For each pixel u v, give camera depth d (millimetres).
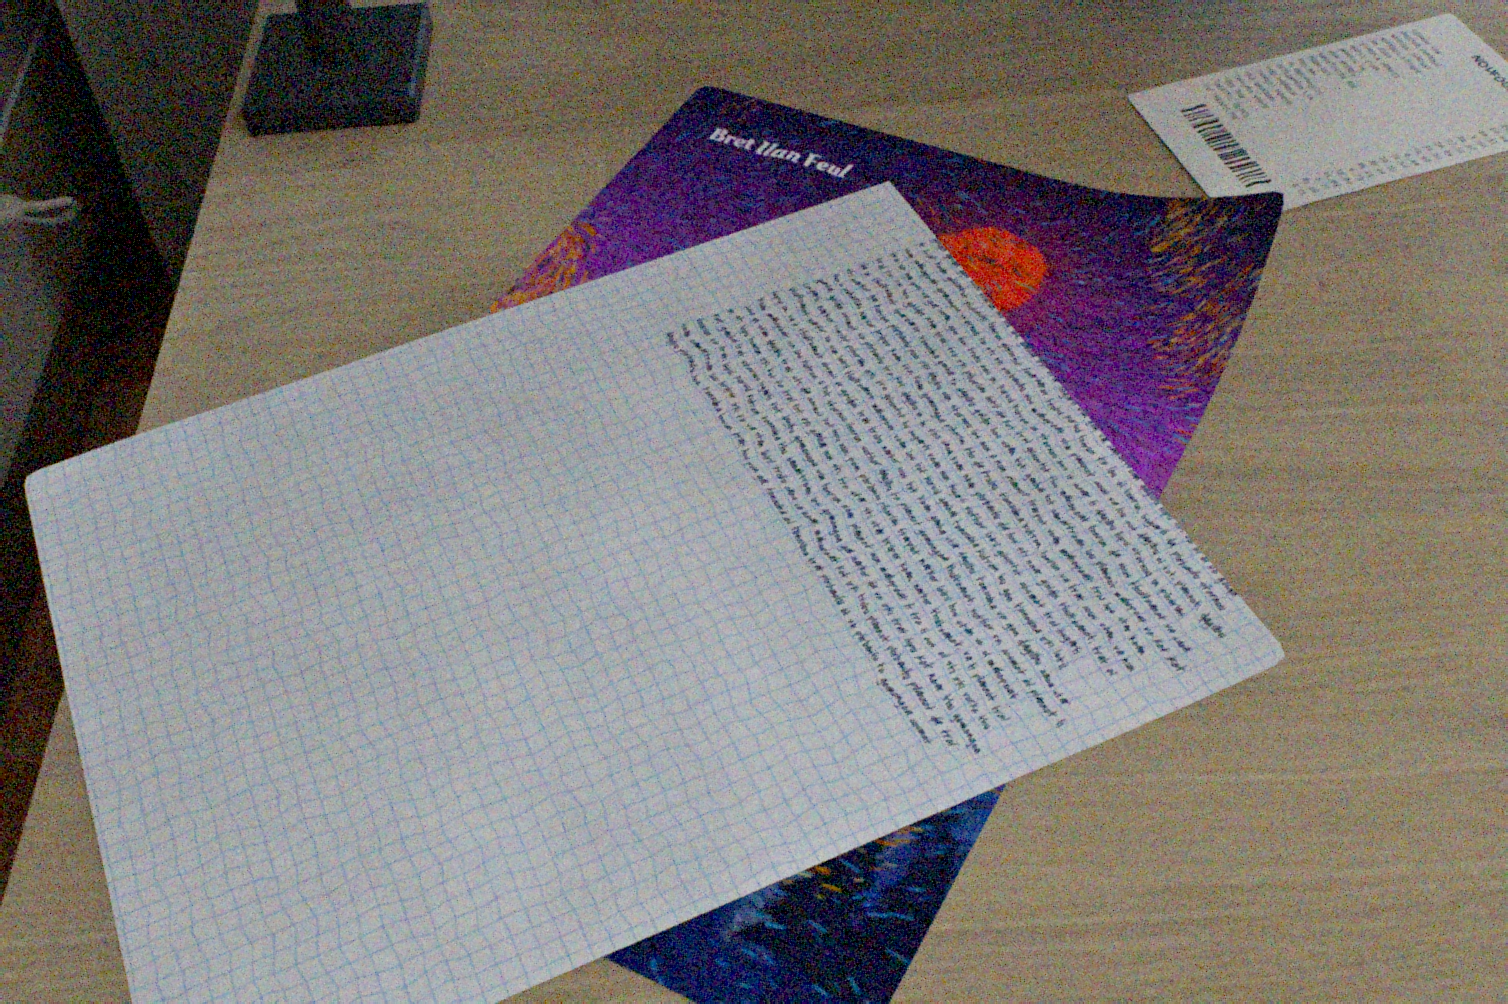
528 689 436
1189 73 597
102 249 1752
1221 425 484
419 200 577
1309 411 485
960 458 480
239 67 1448
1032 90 596
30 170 1614
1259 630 433
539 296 539
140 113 1477
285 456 499
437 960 388
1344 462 471
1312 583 444
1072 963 378
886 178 568
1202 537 457
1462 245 528
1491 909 380
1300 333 506
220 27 1420
